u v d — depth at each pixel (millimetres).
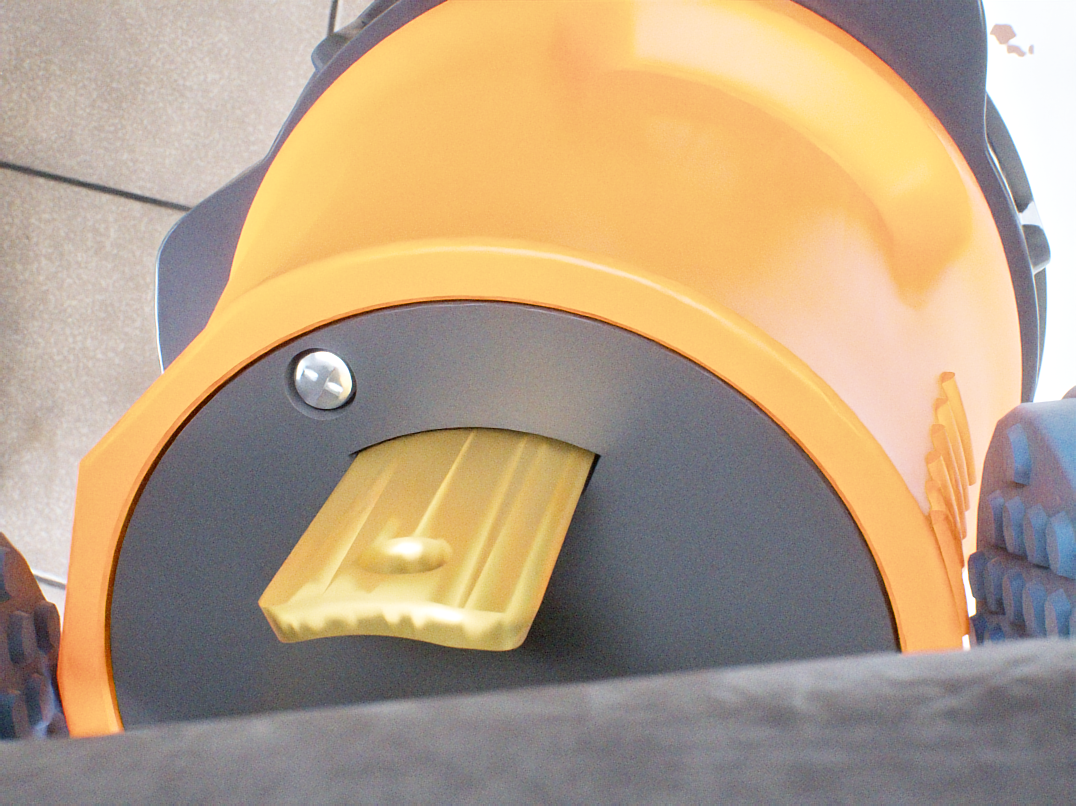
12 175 1357
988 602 102
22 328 1376
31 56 1334
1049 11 307
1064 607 86
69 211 1346
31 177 1352
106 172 1331
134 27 1304
